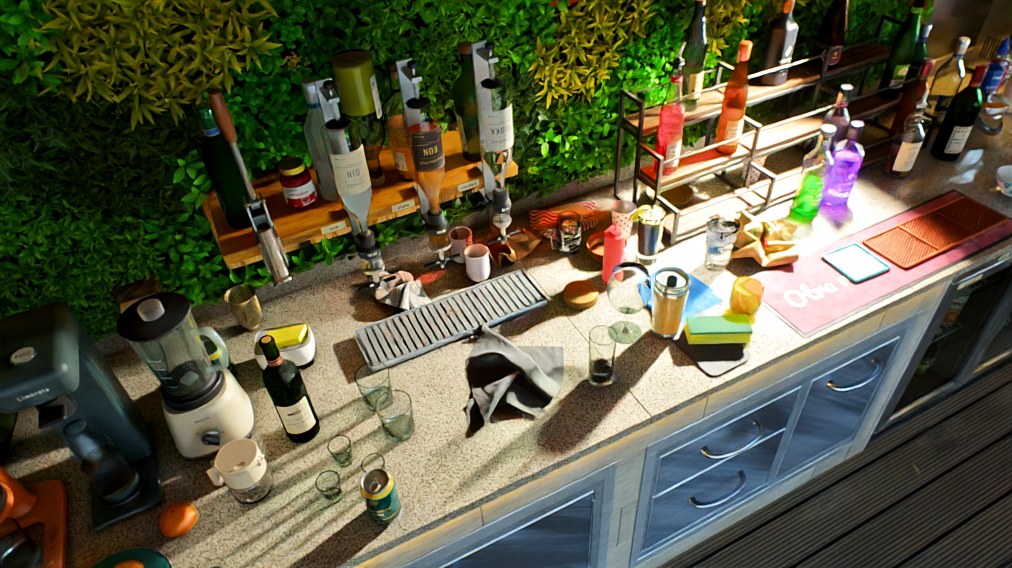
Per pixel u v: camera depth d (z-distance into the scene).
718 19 1.964
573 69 1.818
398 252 1.958
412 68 1.288
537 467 1.391
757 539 2.205
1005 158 2.191
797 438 2.047
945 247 1.842
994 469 2.351
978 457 2.392
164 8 1.307
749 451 1.930
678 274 1.570
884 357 1.987
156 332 1.241
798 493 2.323
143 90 1.360
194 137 1.488
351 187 1.348
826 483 2.348
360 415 1.522
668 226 1.958
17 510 1.336
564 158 1.993
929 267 1.796
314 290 1.869
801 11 2.120
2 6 1.182
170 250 1.591
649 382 1.549
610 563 1.949
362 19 1.514
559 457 1.407
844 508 2.271
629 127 1.947
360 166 1.334
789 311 1.697
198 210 1.617
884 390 2.165
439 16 1.587
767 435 1.921
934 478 2.344
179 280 1.661
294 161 1.496
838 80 2.408
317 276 1.876
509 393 1.527
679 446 1.696
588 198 2.144
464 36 1.618
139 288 1.593
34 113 1.326
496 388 1.523
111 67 1.324
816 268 1.818
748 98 2.026
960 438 2.454
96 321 1.613
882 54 2.204
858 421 2.224
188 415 1.379
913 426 2.507
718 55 2.060
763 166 2.233
